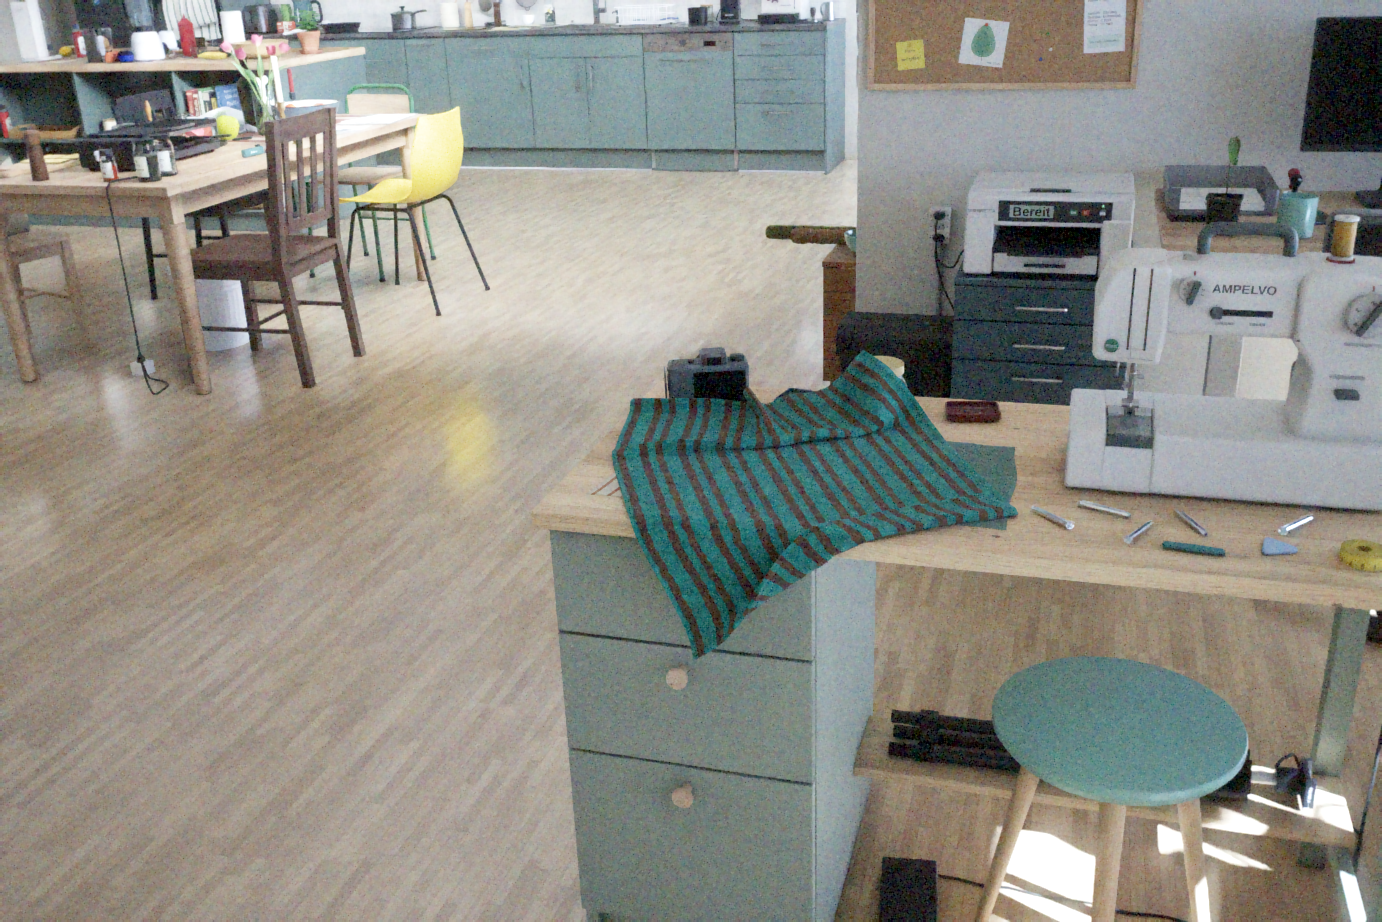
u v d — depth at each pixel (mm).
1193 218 3119
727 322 5141
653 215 7201
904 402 1896
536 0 8918
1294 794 1933
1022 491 1673
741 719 1728
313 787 2374
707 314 5262
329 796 2347
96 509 3620
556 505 1687
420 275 5963
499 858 2169
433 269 6184
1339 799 1951
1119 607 2885
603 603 1723
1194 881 1825
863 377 1910
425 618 2958
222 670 2776
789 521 1600
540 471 3758
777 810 1766
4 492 3763
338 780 2391
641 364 4673
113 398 4536
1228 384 3369
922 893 1985
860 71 3693
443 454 3914
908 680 2637
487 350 4907
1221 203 2948
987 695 2574
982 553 1514
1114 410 1695
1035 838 2166
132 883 2145
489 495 3608
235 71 7136
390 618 2964
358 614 2988
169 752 2496
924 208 3784
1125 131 3547
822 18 8233
